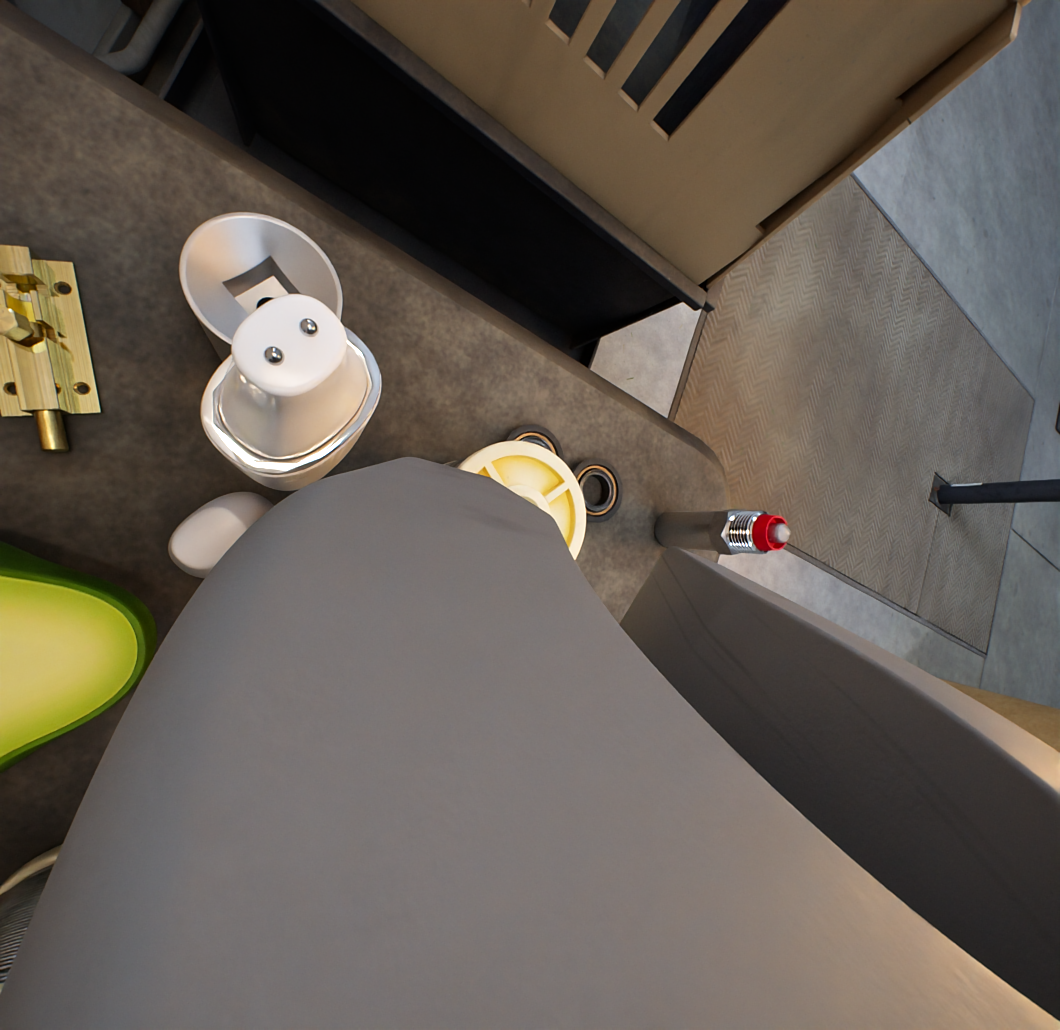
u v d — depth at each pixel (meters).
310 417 0.080
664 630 0.082
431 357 0.214
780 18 0.211
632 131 0.272
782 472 1.322
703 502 0.291
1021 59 1.974
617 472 0.253
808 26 0.211
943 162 1.704
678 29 0.579
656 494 0.274
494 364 0.227
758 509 1.280
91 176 0.160
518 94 0.269
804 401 1.360
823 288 1.390
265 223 0.145
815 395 1.382
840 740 0.052
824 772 0.053
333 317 0.068
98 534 0.163
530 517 0.053
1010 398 1.964
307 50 0.289
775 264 1.294
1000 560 1.948
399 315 0.207
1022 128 1.990
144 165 0.167
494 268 0.451
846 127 0.242
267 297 0.161
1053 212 2.149
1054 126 2.137
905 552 1.618
